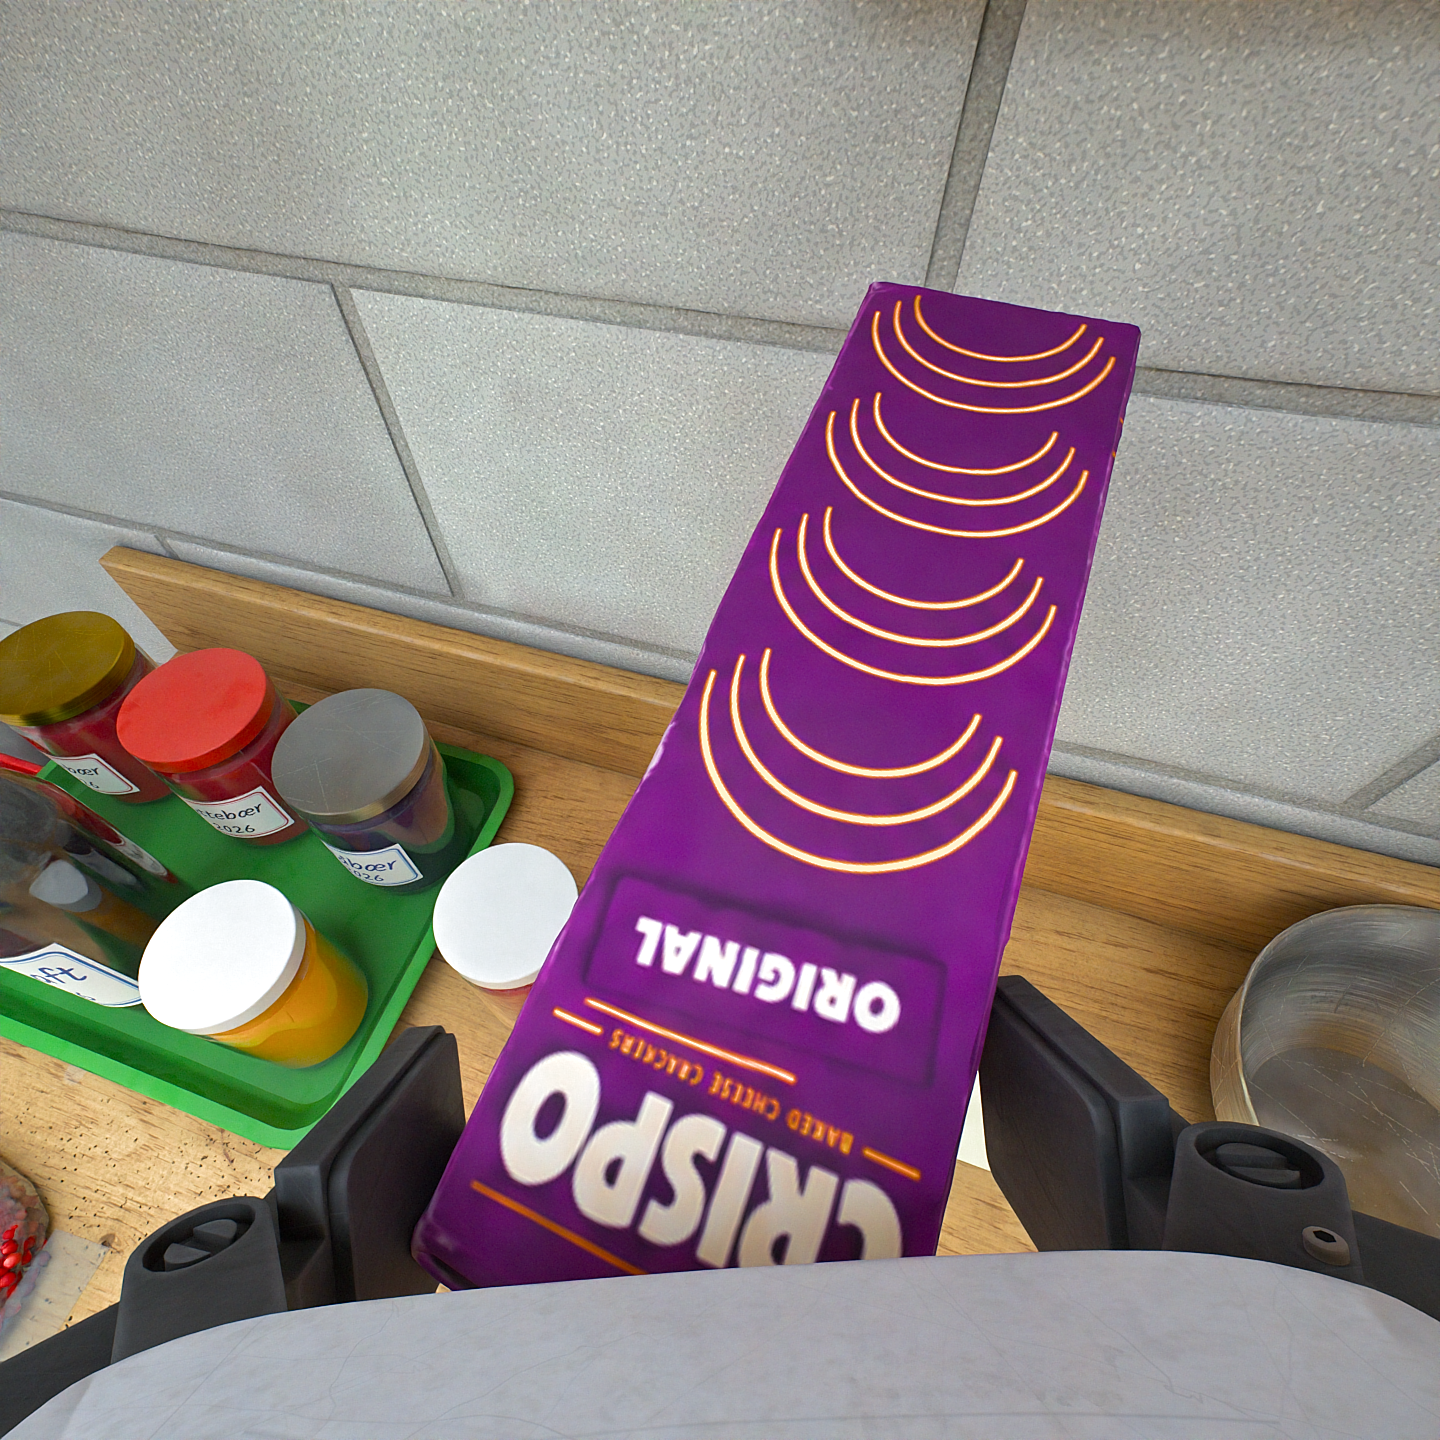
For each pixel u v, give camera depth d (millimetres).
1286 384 245
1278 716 344
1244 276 224
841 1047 103
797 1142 98
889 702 127
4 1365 72
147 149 311
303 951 383
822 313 271
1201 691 347
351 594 523
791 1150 97
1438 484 251
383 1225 92
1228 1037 368
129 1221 408
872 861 114
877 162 231
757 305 276
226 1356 53
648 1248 93
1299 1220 64
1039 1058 93
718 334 293
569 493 381
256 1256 73
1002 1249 382
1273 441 256
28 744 1122
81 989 405
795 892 113
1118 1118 79
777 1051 103
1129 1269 52
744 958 109
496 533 423
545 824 533
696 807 119
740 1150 98
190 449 455
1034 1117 97
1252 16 187
